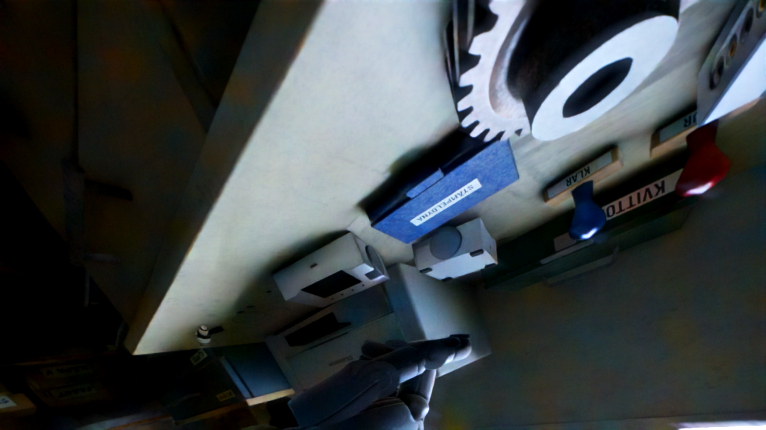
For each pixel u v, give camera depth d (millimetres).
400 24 108
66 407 1045
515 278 429
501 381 744
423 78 132
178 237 213
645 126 217
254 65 119
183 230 205
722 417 538
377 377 120
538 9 101
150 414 1117
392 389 127
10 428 1123
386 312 387
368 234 267
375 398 124
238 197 174
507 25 103
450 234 294
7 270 881
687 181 228
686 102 202
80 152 255
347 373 119
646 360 556
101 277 392
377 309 392
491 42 107
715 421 547
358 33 107
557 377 663
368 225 250
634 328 539
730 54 147
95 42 180
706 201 416
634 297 515
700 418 557
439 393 876
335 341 469
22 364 896
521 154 209
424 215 233
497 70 121
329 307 432
